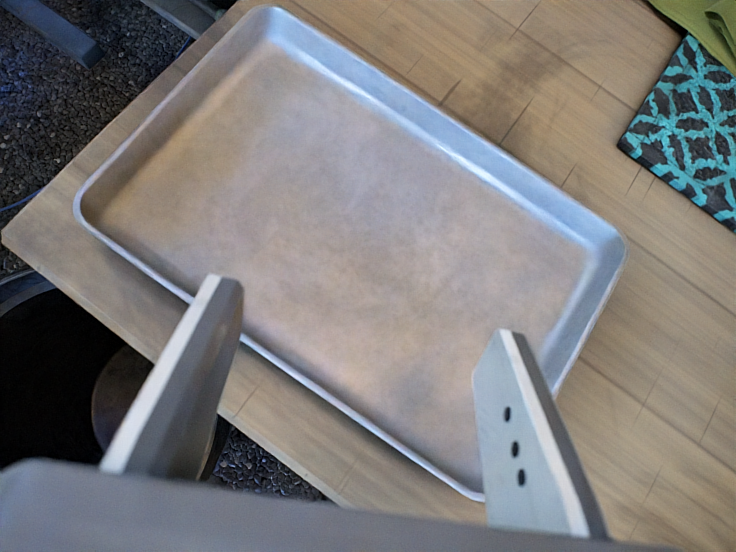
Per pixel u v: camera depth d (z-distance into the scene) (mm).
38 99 1131
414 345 200
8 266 1034
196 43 225
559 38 249
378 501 187
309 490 998
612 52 251
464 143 209
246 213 205
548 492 85
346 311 200
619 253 200
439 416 194
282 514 57
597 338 213
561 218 213
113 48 1183
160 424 75
